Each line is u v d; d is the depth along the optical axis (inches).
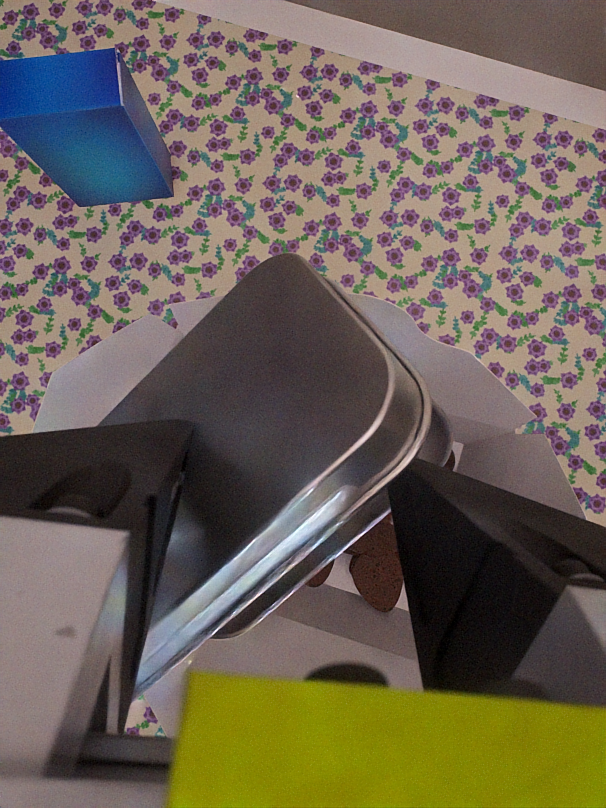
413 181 14.11
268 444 3.70
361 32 14.50
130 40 14.58
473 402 10.34
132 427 3.76
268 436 3.74
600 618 1.97
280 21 14.57
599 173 14.02
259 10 14.61
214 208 14.17
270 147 14.26
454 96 14.27
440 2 17.21
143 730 13.19
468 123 14.20
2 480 2.29
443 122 14.22
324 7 18.83
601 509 13.37
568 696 1.98
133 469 2.78
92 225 14.20
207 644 9.48
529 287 13.83
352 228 14.05
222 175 14.23
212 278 14.02
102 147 11.71
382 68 14.37
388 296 13.89
